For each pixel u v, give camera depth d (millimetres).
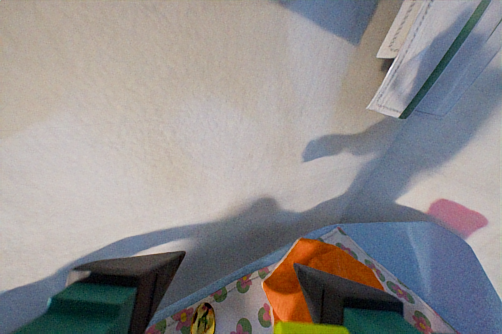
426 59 169
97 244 208
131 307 57
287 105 247
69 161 151
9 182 138
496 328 256
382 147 551
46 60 115
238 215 332
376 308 64
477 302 287
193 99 176
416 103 202
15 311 199
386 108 199
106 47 126
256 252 475
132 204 204
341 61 256
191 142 201
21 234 161
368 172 615
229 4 150
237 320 213
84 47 121
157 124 171
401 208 577
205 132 203
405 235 403
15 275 178
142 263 73
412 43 164
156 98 159
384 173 608
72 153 149
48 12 106
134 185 193
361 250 340
